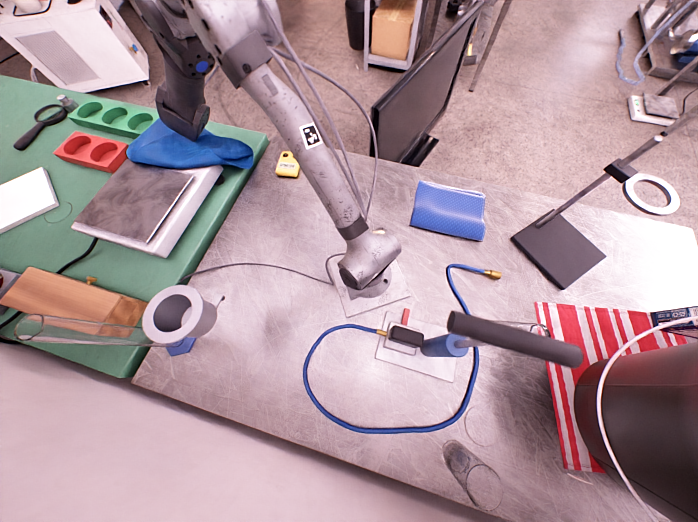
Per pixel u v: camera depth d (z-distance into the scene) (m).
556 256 0.562
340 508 0.332
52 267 0.566
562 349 0.207
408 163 1.696
